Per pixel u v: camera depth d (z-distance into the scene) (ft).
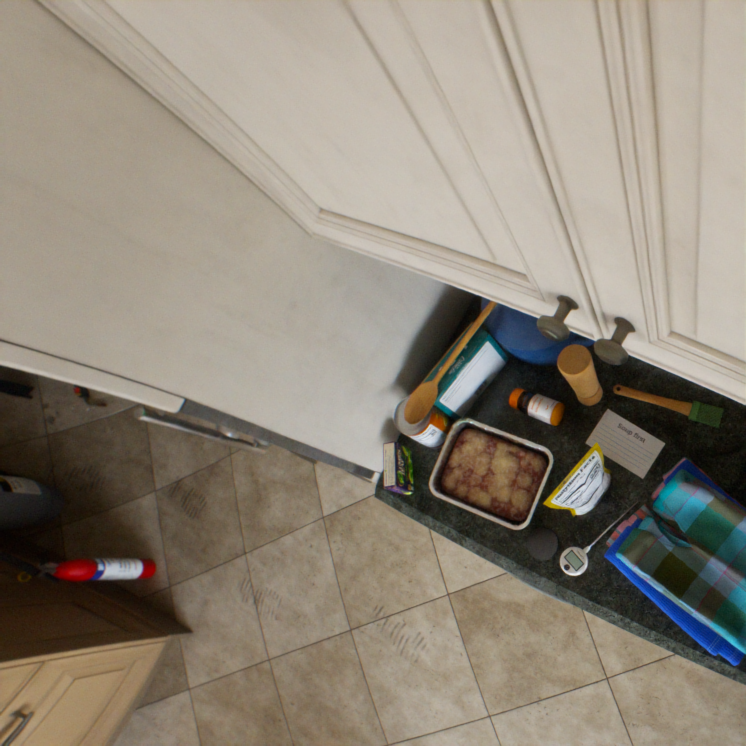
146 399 1.551
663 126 0.781
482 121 0.875
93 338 1.360
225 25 0.864
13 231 1.182
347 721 5.833
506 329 3.032
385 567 6.141
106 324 1.372
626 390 3.317
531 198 1.112
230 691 5.864
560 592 3.182
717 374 1.665
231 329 1.752
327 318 2.253
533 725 5.862
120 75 1.228
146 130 1.292
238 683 5.883
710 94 0.638
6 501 5.785
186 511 6.253
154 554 6.155
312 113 1.021
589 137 0.834
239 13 0.816
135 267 1.378
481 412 3.332
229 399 1.874
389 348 2.836
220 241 1.564
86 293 1.312
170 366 1.578
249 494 6.288
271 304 1.890
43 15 1.128
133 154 1.288
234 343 1.792
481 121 0.875
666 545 3.110
